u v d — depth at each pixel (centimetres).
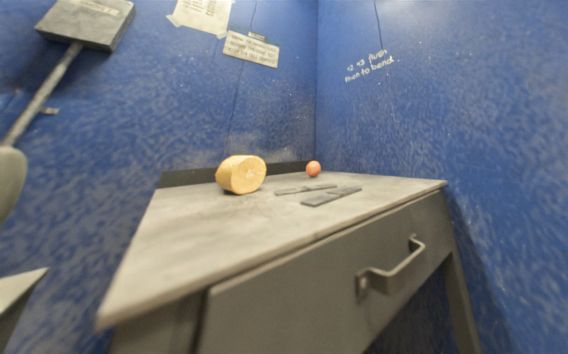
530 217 35.9
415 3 70.1
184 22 74.3
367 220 25.9
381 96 71.4
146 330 11.8
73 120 48.8
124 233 48.3
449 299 37.8
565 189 33.6
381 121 68.5
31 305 37.9
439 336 41.6
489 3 50.8
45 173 43.7
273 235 19.7
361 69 84.1
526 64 41.9
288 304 16.3
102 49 55.5
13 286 28.7
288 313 16.1
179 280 13.1
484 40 49.5
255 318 14.6
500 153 41.5
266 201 34.1
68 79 50.5
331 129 89.8
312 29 126.5
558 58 38.3
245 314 14.3
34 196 41.9
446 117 51.9
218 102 73.2
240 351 13.5
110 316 10.7
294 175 72.0
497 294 36.6
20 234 39.5
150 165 55.4
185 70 69.3
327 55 110.4
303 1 130.0
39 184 42.7
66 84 50.0
